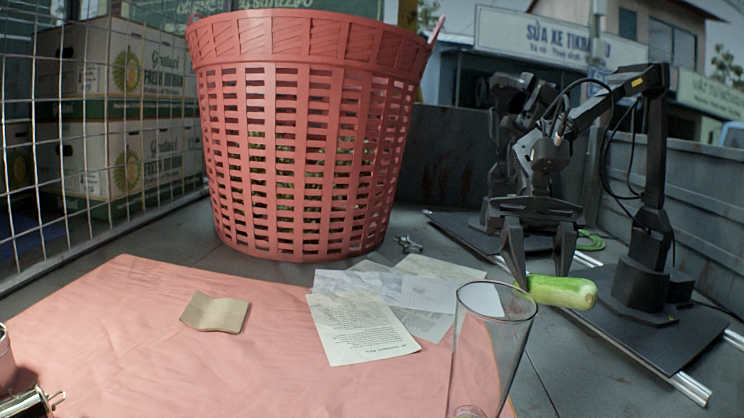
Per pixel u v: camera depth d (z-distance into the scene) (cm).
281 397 40.6
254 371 44.6
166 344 46.7
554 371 46.7
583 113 51.0
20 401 23.7
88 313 49.2
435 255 92.5
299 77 68.3
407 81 82.5
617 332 50.9
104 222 92.4
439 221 113.9
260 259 81.2
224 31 66.7
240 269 74.9
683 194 79.9
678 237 81.1
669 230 52.8
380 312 62.6
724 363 40.7
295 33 64.3
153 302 56.9
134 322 50.1
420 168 142.4
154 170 113.5
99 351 41.5
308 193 76.6
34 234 74.7
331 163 75.6
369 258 87.6
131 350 43.6
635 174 106.2
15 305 45.2
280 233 79.1
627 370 44.8
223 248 85.1
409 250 94.9
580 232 120.7
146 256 74.7
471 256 93.2
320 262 82.9
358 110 74.4
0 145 81.3
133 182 102.3
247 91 70.4
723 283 60.7
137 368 40.5
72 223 87.8
